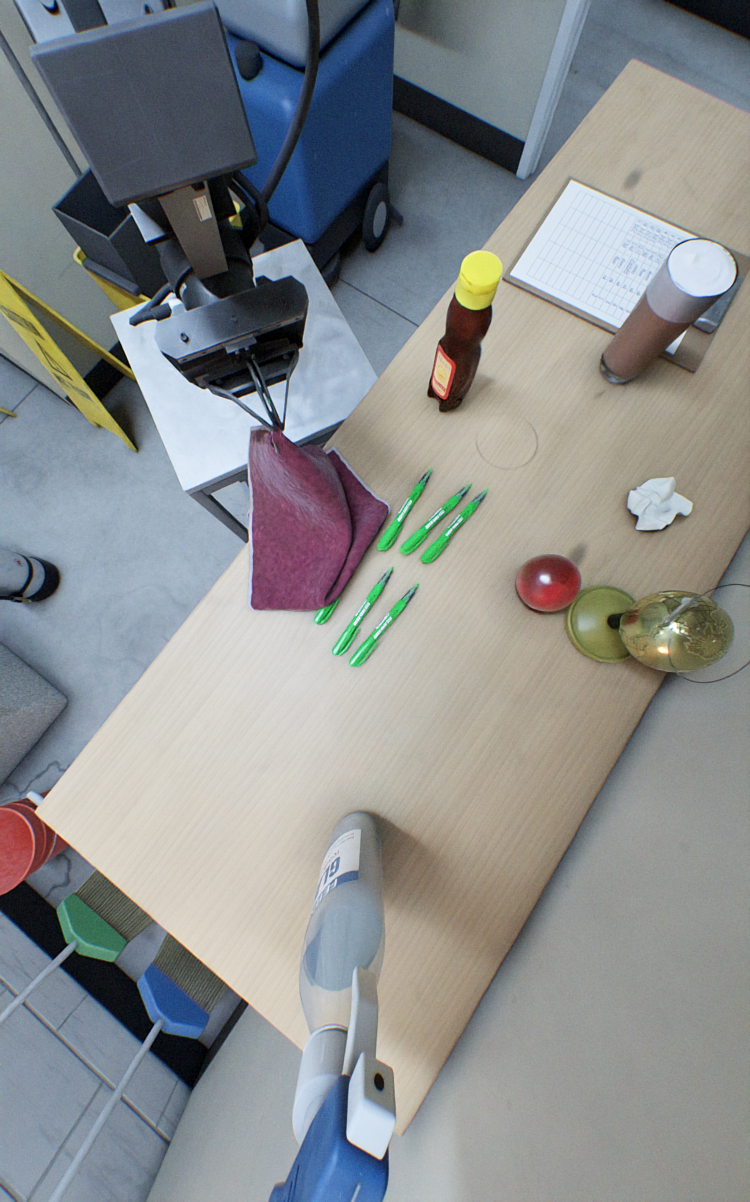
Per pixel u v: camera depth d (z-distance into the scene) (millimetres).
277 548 391
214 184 185
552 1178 220
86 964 1058
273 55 958
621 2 1758
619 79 511
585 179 483
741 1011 194
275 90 947
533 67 1319
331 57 969
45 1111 793
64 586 1301
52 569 1283
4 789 1190
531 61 1311
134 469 1374
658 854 282
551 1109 242
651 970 240
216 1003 999
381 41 1040
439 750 366
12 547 1327
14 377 1443
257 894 346
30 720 1123
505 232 470
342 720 371
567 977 286
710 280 317
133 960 1107
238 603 392
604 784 373
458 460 418
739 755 275
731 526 402
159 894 346
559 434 422
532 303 452
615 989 252
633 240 460
